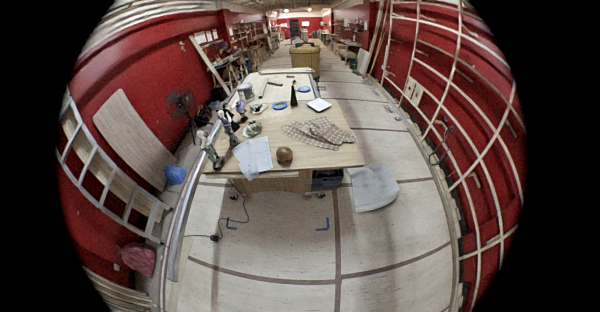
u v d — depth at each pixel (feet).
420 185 4.314
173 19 3.813
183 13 4.259
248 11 13.369
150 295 1.815
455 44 1.764
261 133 3.219
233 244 3.779
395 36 5.985
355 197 4.432
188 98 5.406
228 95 9.787
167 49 4.582
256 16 16.591
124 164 3.340
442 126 4.299
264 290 2.871
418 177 4.547
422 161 4.994
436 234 2.956
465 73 1.988
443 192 3.797
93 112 1.334
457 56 1.827
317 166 2.534
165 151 5.498
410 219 3.617
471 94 2.051
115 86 2.207
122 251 1.743
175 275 1.270
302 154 2.733
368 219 3.938
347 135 2.938
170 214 4.383
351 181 4.869
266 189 4.175
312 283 2.951
